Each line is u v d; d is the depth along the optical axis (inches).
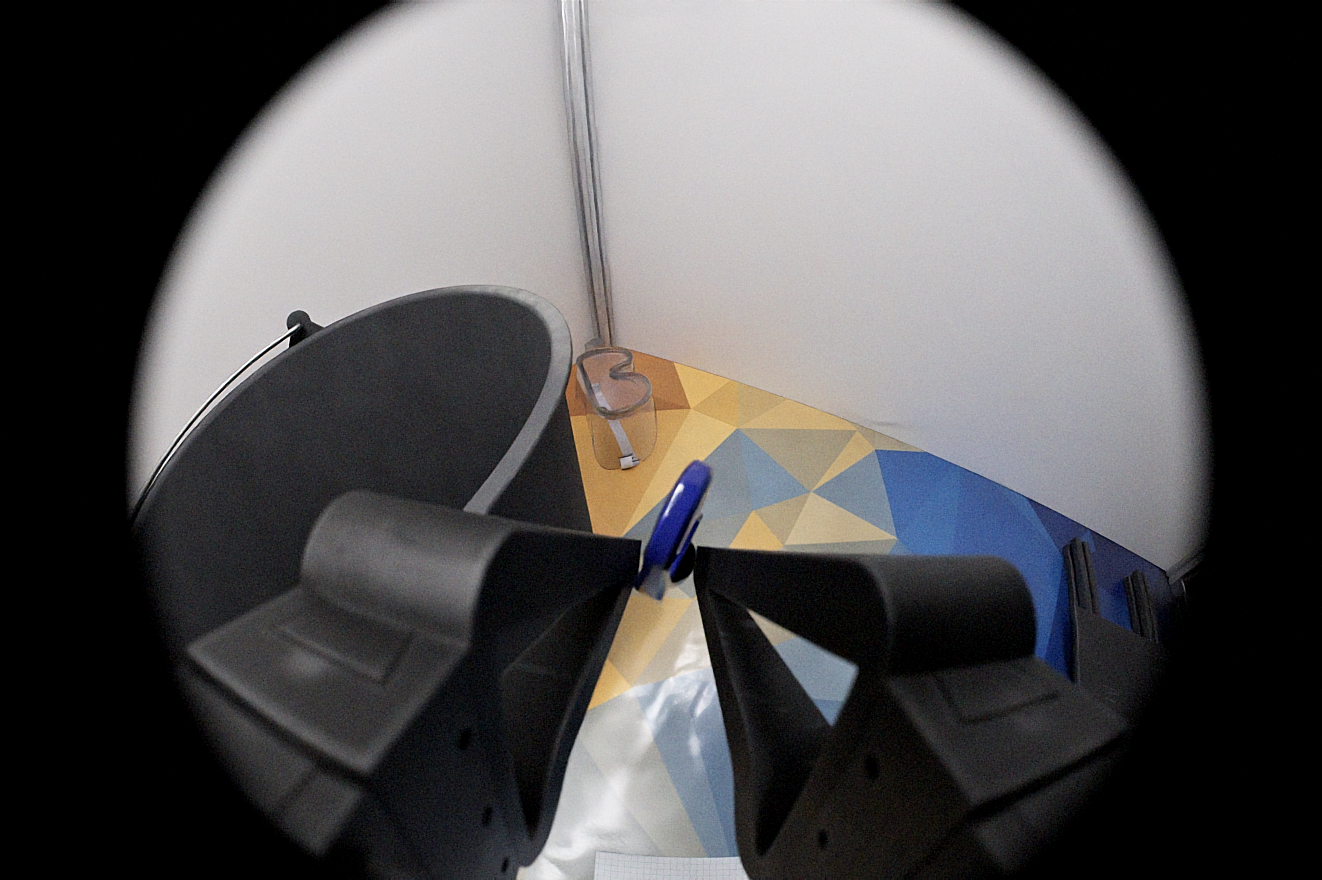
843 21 7.29
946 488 16.78
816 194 13.34
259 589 6.40
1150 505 10.63
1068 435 12.69
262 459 7.26
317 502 9.36
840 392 19.60
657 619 12.90
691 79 11.77
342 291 10.32
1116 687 7.18
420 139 9.71
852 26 7.30
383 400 10.39
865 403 19.13
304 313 7.39
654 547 2.25
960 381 15.10
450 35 7.55
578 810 8.30
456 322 9.31
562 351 5.67
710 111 12.65
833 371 19.01
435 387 10.91
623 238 20.04
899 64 7.64
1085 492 13.37
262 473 7.28
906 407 17.79
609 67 12.54
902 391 17.37
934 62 6.87
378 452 11.14
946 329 14.03
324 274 9.37
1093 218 6.97
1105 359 9.63
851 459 18.33
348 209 8.96
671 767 9.35
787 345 19.53
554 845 7.44
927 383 16.26
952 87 7.22
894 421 18.75
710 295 19.94
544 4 9.22
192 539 4.55
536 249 17.92
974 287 12.07
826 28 7.80
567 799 8.53
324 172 7.41
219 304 6.27
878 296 15.00
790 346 19.47
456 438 12.49
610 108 14.33
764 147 12.90
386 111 7.88
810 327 18.07
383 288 11.82
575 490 7.11
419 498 13.22
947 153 9.18
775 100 11.09
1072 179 6.67
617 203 18.50
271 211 6.52
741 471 17.86
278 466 7.84
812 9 7.38
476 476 13.90
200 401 6.64
